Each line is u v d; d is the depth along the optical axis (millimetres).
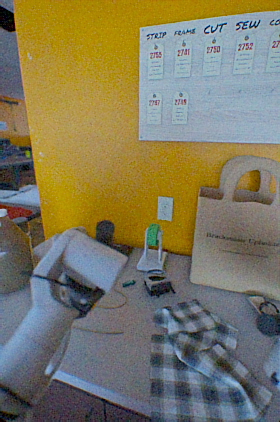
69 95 908
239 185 806
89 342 541
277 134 709
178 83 755
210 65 704
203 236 703
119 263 316
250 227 643
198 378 459
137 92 818
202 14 682
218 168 811
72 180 1035
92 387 449
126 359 500
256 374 469
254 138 733
